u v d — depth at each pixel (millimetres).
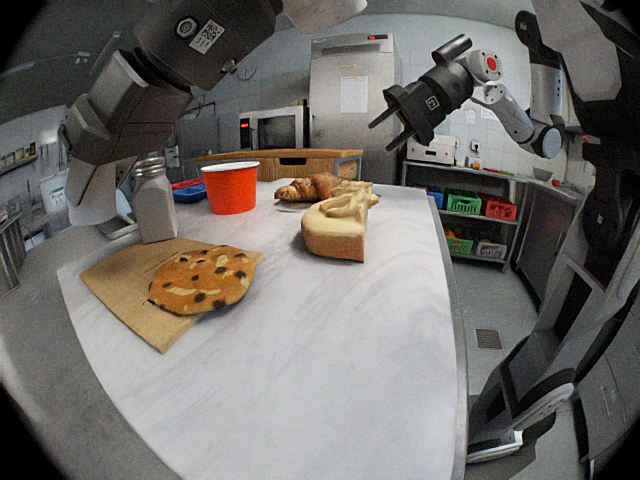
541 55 237
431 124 341
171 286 125
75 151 71
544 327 280
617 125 91
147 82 86
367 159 1703
